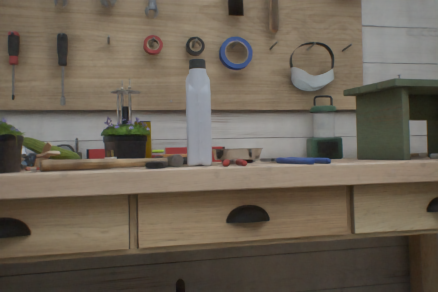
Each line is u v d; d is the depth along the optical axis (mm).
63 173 945
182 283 1300
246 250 1673
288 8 1709
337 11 1754
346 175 1089
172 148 1558
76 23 1537
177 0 1616
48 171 1018
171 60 1606
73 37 1533
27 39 1501
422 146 1848
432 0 1874
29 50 1501
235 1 1603
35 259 995
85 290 1544
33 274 1508
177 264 1615
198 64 1150
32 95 1500
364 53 1801
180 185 999
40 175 935
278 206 1108
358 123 1470
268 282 1689
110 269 1563
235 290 1660
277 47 1696
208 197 1069
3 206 970
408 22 1847
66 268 1532
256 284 1678
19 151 1029
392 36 1830
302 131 1734
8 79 1485
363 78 1797
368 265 1782
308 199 1126
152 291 1593
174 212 1050
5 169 972
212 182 1015
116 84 1561
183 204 1056
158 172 989
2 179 919
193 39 1580
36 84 1504
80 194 951
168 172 994
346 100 1754
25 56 1498
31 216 982
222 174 1021
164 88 1598
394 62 1829
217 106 1639
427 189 1201
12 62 1436
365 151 1440
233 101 1653
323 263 1740
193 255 1629
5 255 969
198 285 1630
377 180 1107
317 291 1732
